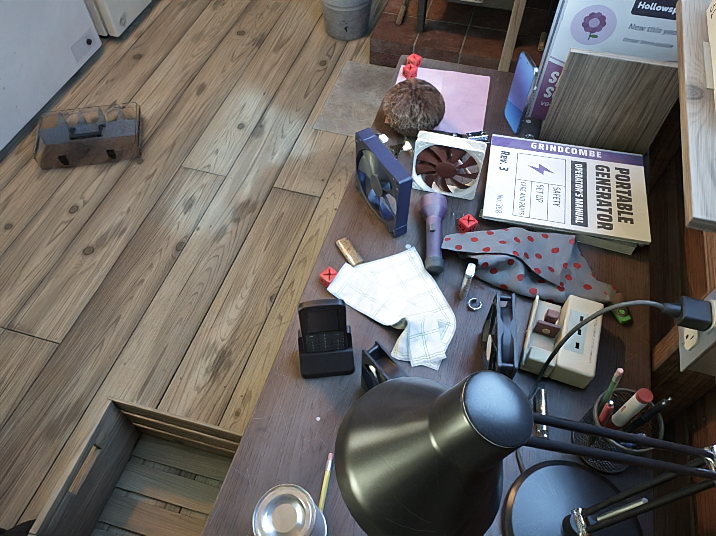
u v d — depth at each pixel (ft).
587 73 3.276
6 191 6.863
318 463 2.515
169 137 7.426
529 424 1.150
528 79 3.455
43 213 6.660
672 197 3.938
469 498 1.231
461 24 8.203
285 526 2.130
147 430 4.952
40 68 7.373
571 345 2.670
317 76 8.183
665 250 3.824
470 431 1.111
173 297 5.979
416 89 3.554
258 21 8.996
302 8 9.216
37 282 6.092
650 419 2.385
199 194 6.840
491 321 2.655
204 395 5.341
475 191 3.360
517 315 2.957
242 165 7.128
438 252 3.079
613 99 3.358
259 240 6.426
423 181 3.452
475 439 1.111
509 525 2.318
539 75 3.802
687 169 2.052
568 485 2.399
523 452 2.543
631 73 3.204
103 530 4.643
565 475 2.426
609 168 3.445
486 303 3.000
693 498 2.747
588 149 3.543
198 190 6.878
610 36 3.242
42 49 7.337
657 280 3.835
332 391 2.712
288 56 8.462
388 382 1.463
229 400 5.320
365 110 7.724
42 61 7.379
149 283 6.084
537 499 2.367
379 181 3.120
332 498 2.430
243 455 2.537
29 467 4.966
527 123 3.835
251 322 5.801
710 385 2.757
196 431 4.596
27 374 5.473
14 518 4.729
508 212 3.243
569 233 3.218
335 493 2.441
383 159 2.986
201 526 4.652
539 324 2.779
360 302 2.985
